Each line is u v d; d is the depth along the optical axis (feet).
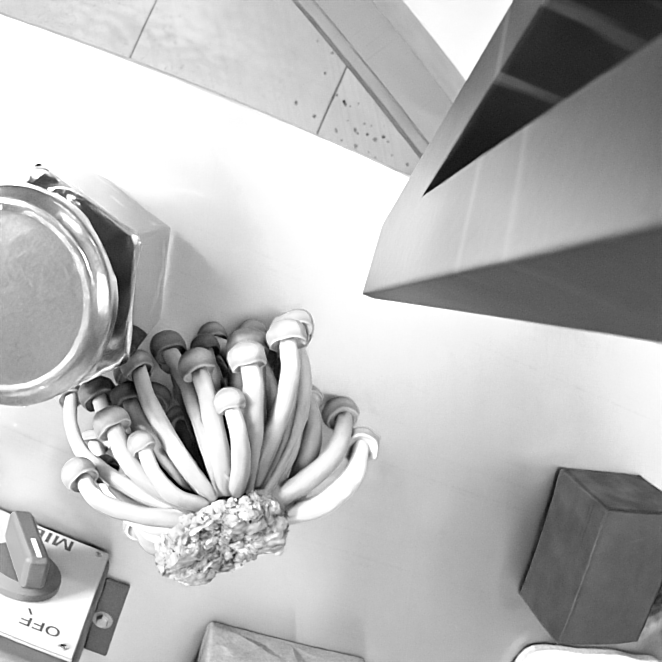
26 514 0.839
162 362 0.847
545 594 1.014
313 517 0.812
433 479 1.040
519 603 1.110
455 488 1.048
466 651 1.118
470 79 0.198
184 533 0.730
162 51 3.274
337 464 0.827
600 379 1.044
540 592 1.031
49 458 0.959
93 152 0.885
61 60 0.854
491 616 1.108
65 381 0.595
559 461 1.063
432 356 1.000
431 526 1.056
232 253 0.936
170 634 1.041
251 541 0.768
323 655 1.057
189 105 0.890
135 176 0.899
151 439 0.724
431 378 1.007
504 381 1.023
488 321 1.001
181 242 0.925
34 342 0.582
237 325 0.956
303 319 0.828
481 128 0.182
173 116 0.890
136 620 1.029
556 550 1.015
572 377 1.036
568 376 1.035
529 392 1.032
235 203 0.923
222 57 3.319
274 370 0.903
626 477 1.059
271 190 0.926
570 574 0.958
